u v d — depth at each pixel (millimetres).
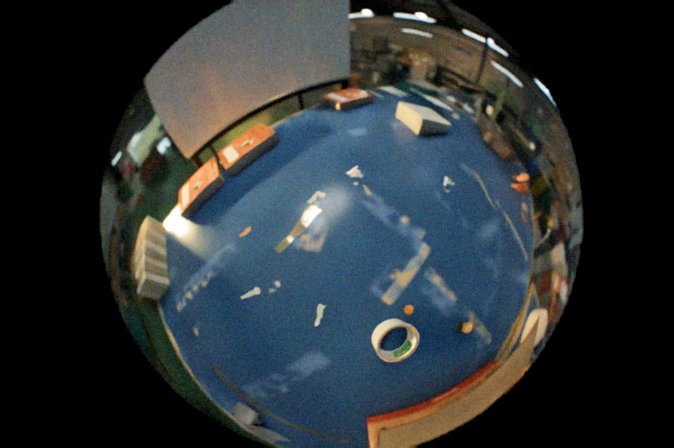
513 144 975
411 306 264
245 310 273
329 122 586
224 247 345
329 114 625
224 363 182
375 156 475
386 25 2022
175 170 1869
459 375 145
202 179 413
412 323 257
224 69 323
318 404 152
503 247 309
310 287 305
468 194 405
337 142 513
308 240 354
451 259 316
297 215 384
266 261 331
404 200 396
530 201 392
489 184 430
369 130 550
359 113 625
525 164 920
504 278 261
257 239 356
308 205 396
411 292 291
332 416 124
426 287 292
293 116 639
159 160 2059
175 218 398
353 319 272
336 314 278
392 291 295
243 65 381
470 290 271
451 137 562
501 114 2008
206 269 313
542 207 1155
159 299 219
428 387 153
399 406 130
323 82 814
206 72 256
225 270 316
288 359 222
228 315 261
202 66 205
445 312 257
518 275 249
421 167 454
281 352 230
